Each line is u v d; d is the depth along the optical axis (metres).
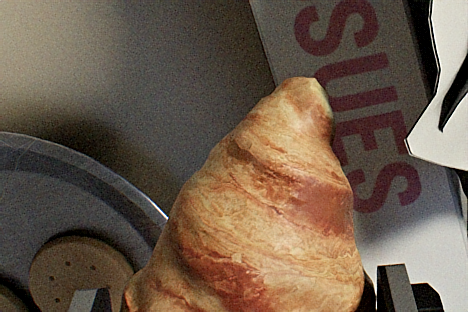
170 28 0.291
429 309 0.196
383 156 0.237
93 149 0.308
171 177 0.310
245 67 0.294
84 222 0.314
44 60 0.297
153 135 0.305
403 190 0.240
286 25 0.225
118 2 0.288
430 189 0.239
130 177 0.311
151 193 0.313
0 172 0.308
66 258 0.313
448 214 0.242
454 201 0.241
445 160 0.187
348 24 0.224
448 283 0.249
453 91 0.199
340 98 0.231
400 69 0.228
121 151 0.308
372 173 0.239
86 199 0.310
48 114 0.304
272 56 0.228
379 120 0.233
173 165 0.308
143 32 0.292
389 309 0.189
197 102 0.299
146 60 0.295
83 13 0.290
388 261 0.248
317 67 0.229
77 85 0.300
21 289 0.325
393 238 0.245
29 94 0.302
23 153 0.295
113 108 0.302
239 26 0.289
